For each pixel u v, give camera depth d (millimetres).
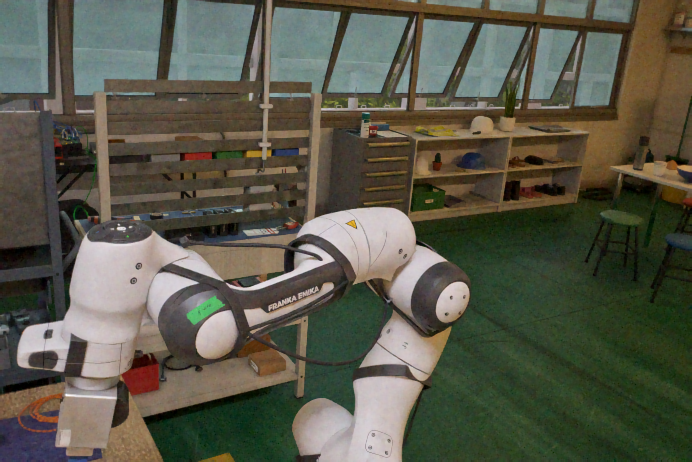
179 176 4990
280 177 2666
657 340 3942
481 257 5104
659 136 7768
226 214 2592
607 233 4834
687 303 4531
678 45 7450
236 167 2551
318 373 3290
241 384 2907
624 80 7363
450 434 2889
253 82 2476
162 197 4973
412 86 5915
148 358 2916
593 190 7504
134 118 4712
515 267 4950
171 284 761
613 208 5238
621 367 3588
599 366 3580
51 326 792
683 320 4252
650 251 5567
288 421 2889
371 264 929
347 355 3485
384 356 1071
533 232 5830
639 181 7559
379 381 1062
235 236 2708
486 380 3349
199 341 724
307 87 2601
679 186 4686
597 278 4860
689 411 3216
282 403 3017
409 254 980
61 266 2182
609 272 5002
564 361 3604
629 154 7819
